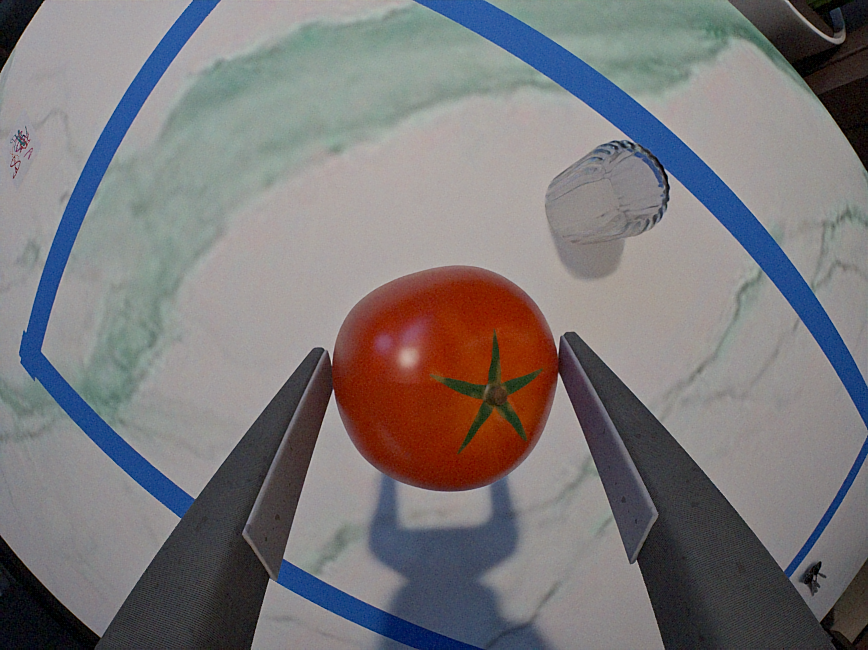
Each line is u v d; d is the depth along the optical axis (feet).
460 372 0.311
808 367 1.144
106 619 1.257
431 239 1.096
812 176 1.072
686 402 1.147
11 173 1.042
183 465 1.157
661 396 1.144
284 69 1.042
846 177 1.069
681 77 1.045
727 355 1.134
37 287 1.095
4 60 3.056
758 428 1.163
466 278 0.343
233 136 1.061
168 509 1.175
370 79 1.050
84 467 1.164
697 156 1.072
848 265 1.106
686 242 1.099
